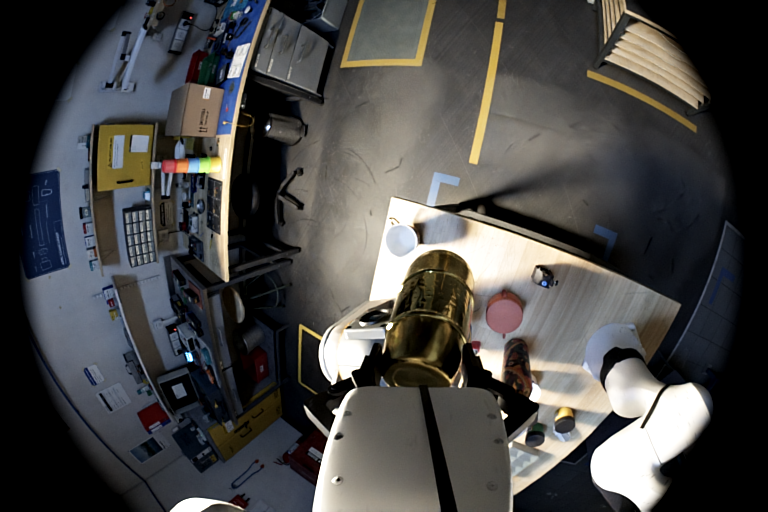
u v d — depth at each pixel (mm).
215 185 1222
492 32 1014
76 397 733
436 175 1415
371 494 72
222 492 1655
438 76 1246
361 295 1860
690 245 732
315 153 1763
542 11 817
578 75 875
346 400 138
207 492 1563
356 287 1863
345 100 1552
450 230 611
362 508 65
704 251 669
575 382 524
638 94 715
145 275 1385
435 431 100
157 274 1489
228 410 1803
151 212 1161
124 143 831
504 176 1242
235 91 1005
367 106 1494
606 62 696
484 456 86
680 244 775
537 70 982
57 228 633
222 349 1597
